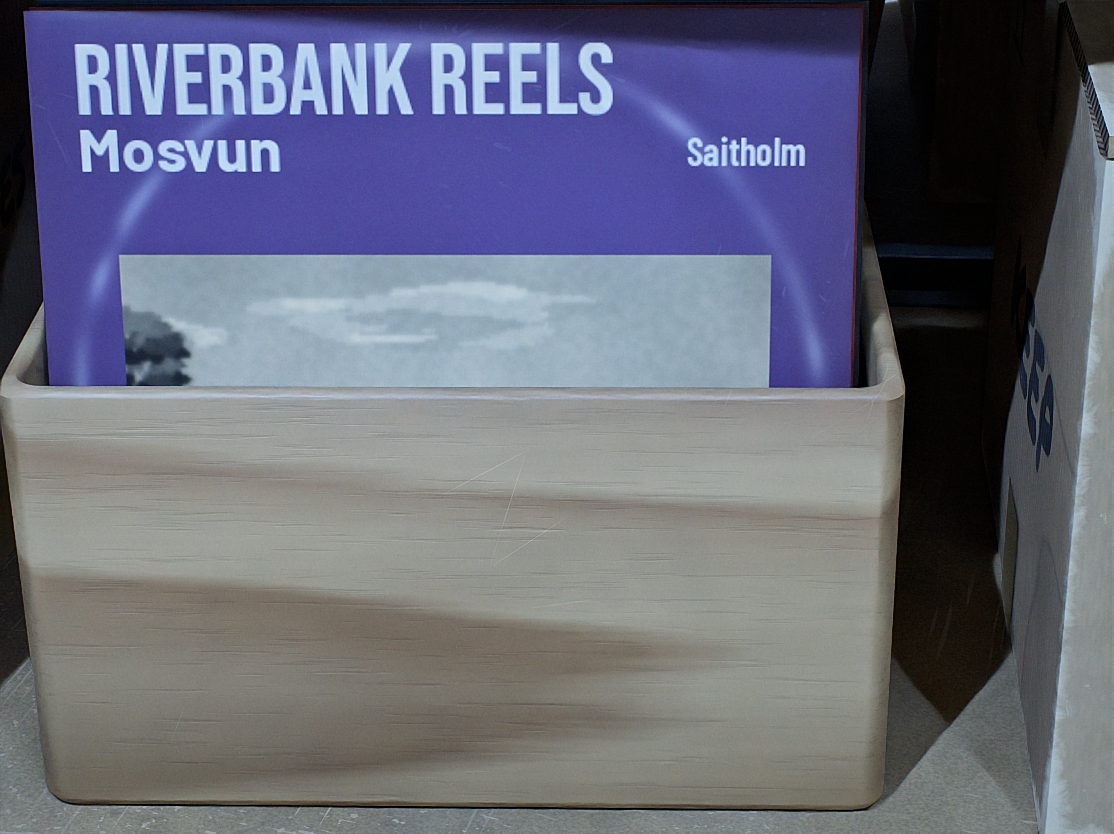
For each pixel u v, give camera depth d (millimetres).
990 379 1258
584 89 931
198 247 954
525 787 1004
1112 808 974
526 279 953
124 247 955
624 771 999
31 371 960
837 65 925
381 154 941
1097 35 949
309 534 955
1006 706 1075
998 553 1195
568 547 953
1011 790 1019
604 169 939
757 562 954
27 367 957
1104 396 896
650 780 1000
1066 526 929
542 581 961
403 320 959
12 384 939
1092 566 927
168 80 935
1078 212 925
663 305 954
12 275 1210
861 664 972
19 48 1217
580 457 936
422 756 999
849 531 946
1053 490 975
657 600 963
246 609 971
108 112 940
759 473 936
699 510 944
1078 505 917
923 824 999
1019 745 1048
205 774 1006
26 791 1028
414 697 986
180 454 941
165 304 961
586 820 1004
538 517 948
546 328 958
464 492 944
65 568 965
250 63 932
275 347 964
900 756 1042
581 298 954
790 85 927
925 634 1130
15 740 1062
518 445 935
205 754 1002
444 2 934
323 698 988
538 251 949
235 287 958
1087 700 953
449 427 932
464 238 949
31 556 964
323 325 961
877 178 1649
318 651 978
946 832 994
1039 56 1076
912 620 1141
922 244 1543
